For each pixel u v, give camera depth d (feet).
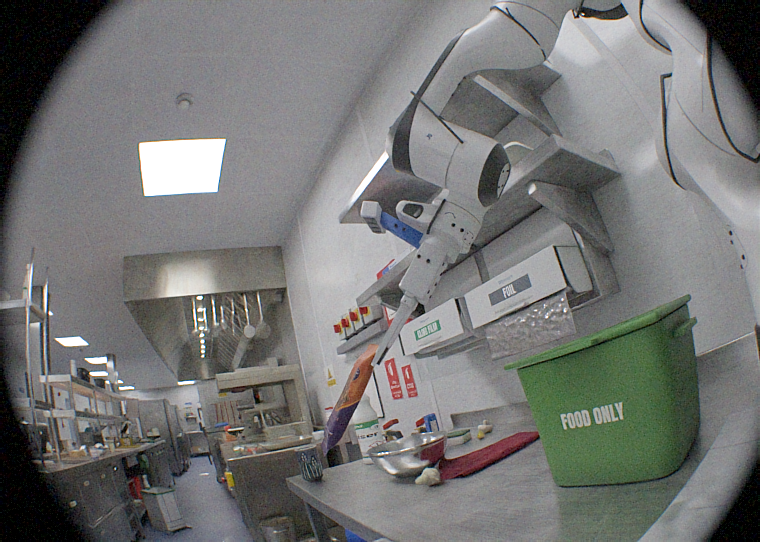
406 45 4.807
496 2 1.336
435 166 1.616
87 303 10.303
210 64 4.319
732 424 0.912
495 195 1.649
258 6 3.641
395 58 5.093
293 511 7.392
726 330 1.745
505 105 3.131
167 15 3.085
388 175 3.948
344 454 6.768
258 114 5.802
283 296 11.334
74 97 3.345
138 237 8.000
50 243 6.244
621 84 2.266
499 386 3.884
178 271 9.315
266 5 3.670
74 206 5.658
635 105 2.209
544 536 0.995
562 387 1.387
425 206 1.869
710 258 1.859
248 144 6.483
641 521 0.768
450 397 4.637
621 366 1.143
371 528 1.582
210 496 14.039
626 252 2.529
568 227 2.574
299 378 8.823
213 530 8.830
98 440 8.006
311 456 3.065
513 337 2.750
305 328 9.605
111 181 5.671
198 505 12.188
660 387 1.013
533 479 1.669
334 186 7.332
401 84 5.025
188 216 8.060
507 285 2.699
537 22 1.252
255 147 6.642
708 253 1.871
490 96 2.973
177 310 13.903
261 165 7.255
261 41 4.285
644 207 2.333
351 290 6.937
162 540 7.295
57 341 12.705
